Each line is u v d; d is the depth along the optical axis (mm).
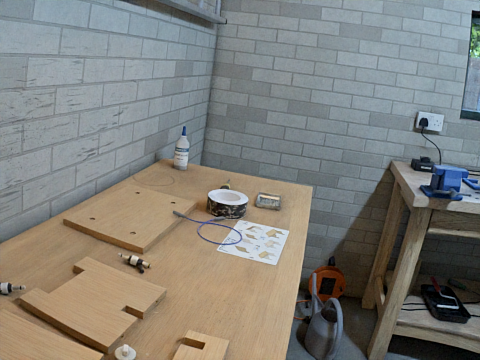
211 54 2144
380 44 1925
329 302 1550
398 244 1897
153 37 1409
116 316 556
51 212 935
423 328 1374
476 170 1761
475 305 1496
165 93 1590
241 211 1081
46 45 856
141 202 1071
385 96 1922
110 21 1112
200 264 802
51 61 882
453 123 1805
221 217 1053
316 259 2042
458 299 1488
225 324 595
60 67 918
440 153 1771
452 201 1292
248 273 781
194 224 1010
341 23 1986
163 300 649
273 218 1105
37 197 876
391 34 1905
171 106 1674
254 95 2139
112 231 866
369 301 1844
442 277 1757
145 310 586
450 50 1805
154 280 714
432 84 1841
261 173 2135
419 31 1856
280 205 1177
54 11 865
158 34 1447
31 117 835
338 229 2005
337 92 2001
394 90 1907
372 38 1937
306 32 2045
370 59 1943
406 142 1889
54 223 883
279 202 1232
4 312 499
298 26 2057
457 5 1783
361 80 1961
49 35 861
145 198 1106
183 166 1480
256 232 997
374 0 1927
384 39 1917
